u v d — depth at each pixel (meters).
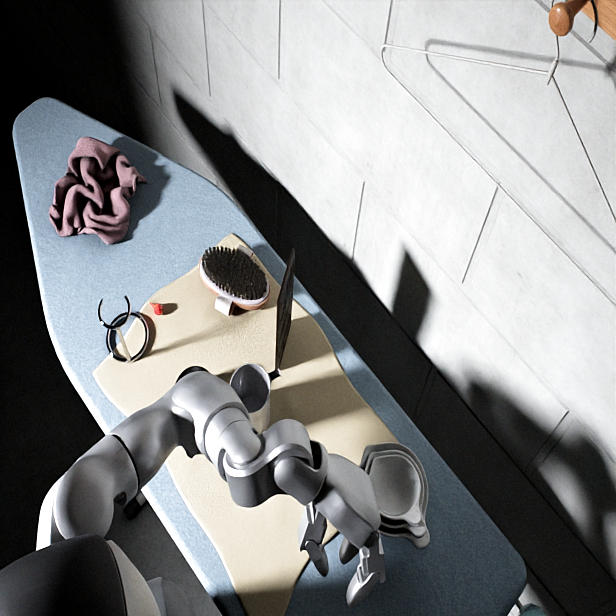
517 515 1.238
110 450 0.823
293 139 1.218
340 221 1.228
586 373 0.908
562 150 0.761
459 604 1.001
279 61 1.134
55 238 1.192
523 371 1.014
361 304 1.319
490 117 0.822
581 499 1.056
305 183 1.262
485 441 1.201
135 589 0.784
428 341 1.188
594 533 1.073
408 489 1.012
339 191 1.180
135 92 1.730
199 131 1.530
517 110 0.784
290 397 1.105
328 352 1.138
